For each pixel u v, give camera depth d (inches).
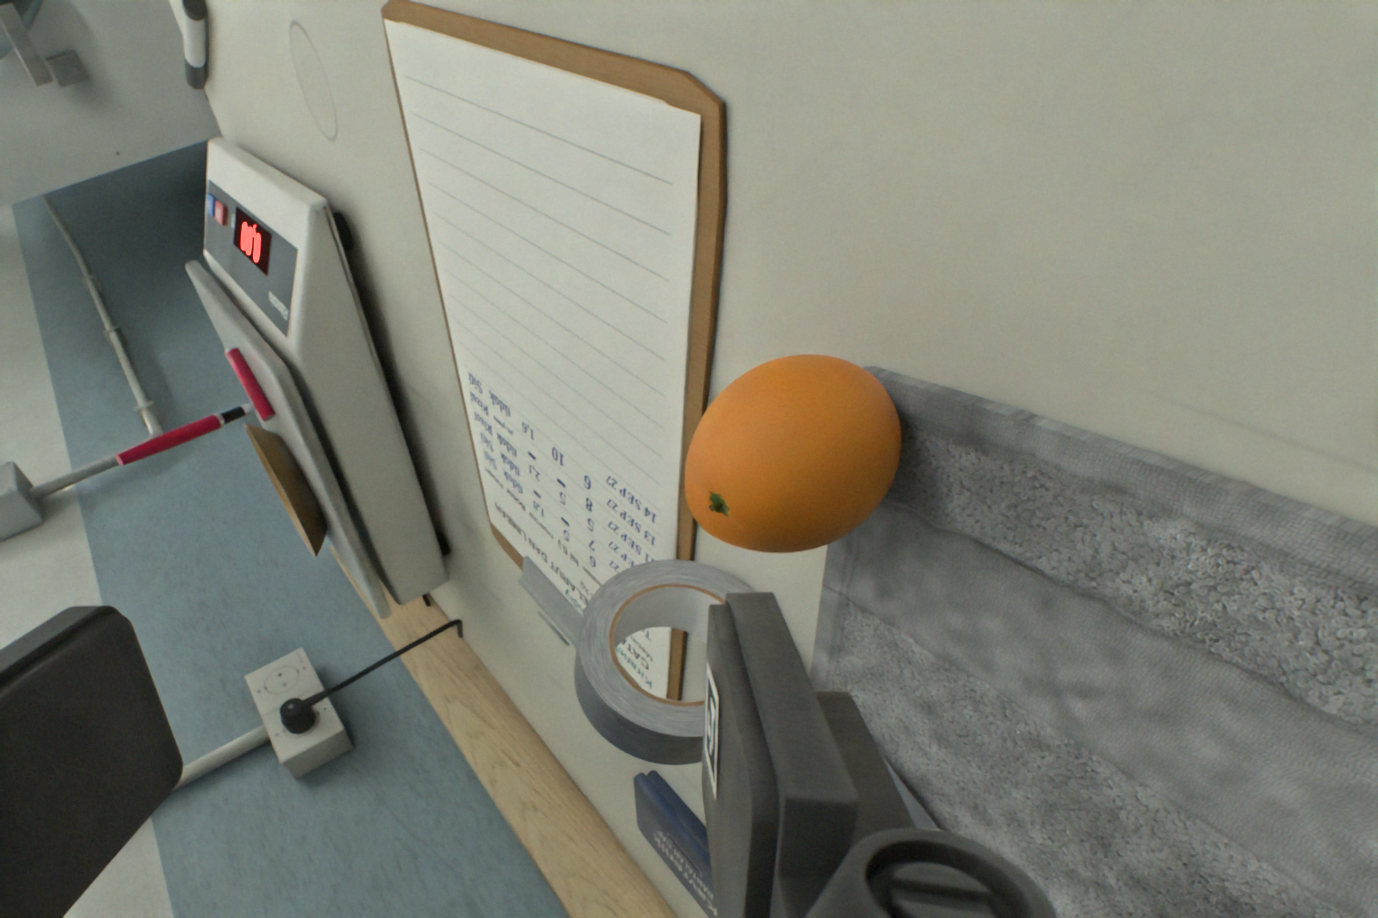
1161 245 4.84
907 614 8.31
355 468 24.00
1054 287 5.52
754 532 6.94
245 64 21.30
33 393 67.59
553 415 14.05
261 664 38.17
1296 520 4.77
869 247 6.70
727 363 9.18
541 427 14.83
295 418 21.76
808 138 6.71
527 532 18.87
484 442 18.41
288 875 29.66
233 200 24.44
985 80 5.26
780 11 6.36
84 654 3.71
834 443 6.28
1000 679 7.59
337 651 37.82
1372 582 4.58
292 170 22.38
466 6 10.37
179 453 54.98
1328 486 4.69
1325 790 5.41
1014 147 5.31
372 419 23.24
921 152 5.89
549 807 28.88
